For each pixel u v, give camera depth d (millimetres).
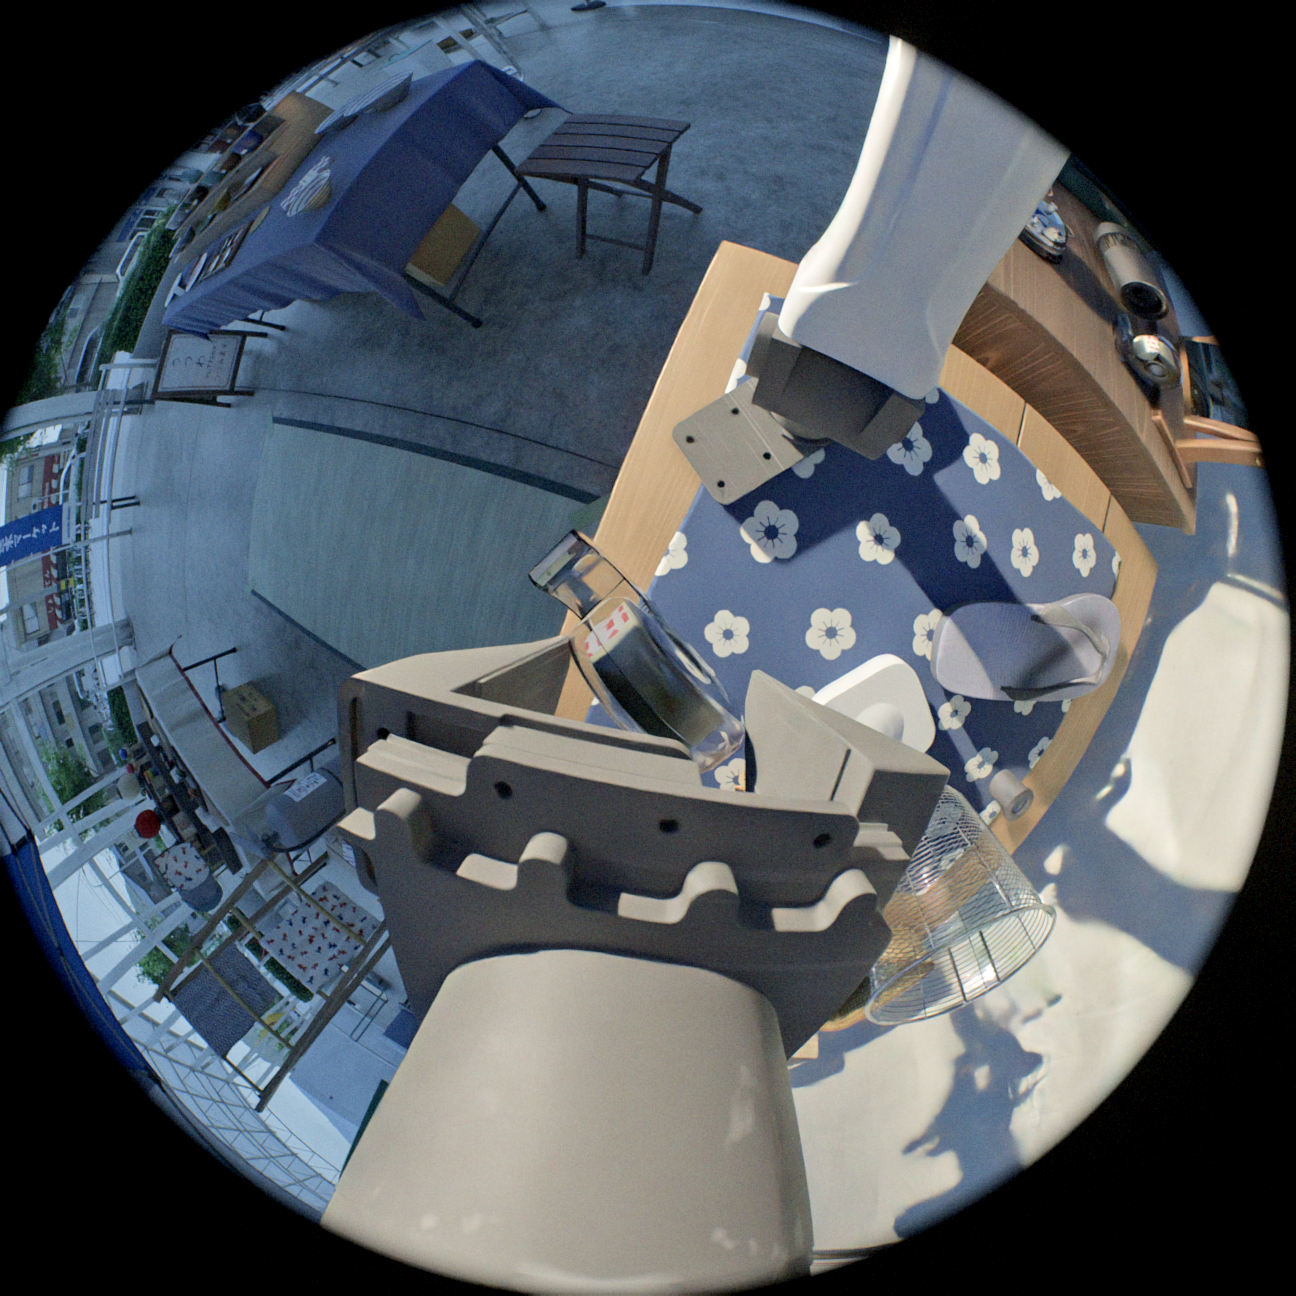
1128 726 243
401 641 1299
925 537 258
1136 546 180
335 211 284
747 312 240
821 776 76
